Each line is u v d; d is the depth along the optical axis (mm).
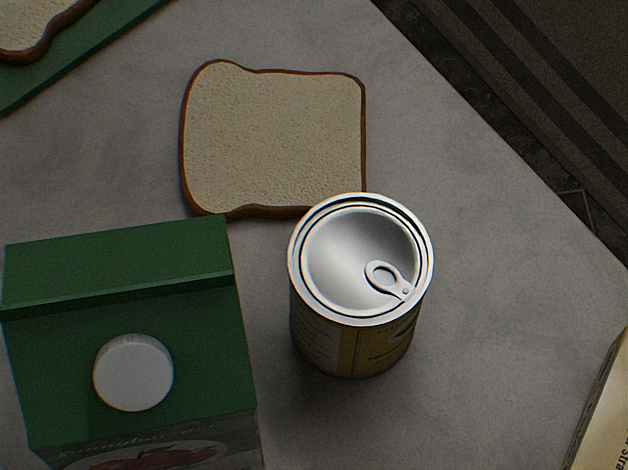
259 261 761
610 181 1848
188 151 761
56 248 541
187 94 773
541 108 1866
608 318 796
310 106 787
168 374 513
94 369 504
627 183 1853
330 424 737
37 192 746
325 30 822
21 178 747
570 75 1895
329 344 687
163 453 580
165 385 514
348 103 794
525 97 1866
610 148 1867
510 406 763
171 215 759
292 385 740
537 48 1898
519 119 1853
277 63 807
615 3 1954
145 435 540
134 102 778
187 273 526
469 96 1851
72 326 506
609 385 733
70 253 538
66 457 544
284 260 764
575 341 786
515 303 786
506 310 784
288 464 724
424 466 740
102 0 785
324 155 778
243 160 766
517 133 1847
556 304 792
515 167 818
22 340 502
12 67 759
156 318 516
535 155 1842
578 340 787
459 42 1872
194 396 531
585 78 1898
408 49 830
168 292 511
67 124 764
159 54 792
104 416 522
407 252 668
